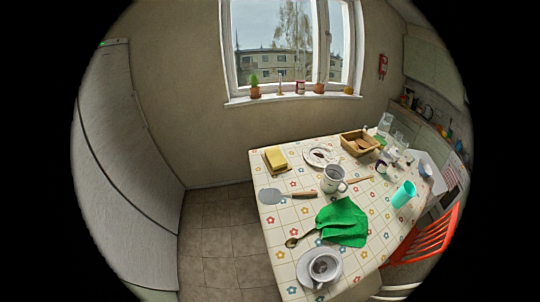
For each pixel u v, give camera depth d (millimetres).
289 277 205
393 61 820
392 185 386
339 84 1067
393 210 294
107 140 261
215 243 806
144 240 353
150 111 662
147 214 511
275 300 410
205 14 400
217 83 738
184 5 277
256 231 926
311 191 420
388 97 1160
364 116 1252
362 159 547
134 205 418
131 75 411
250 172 1323
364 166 507
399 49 690
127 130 464
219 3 377
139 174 554
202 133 926
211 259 676
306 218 353
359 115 1221
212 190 1280
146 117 671
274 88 975
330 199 399
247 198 1208
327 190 407
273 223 348
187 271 517
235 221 999
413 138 910
